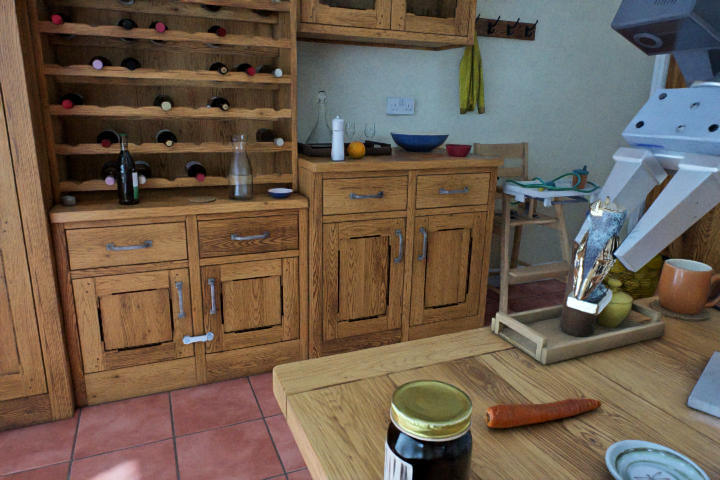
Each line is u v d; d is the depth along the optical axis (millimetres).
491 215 2380
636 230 358
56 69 1734
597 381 726
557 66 3054
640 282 2621
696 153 363
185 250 1917
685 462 533
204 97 2222
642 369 763
